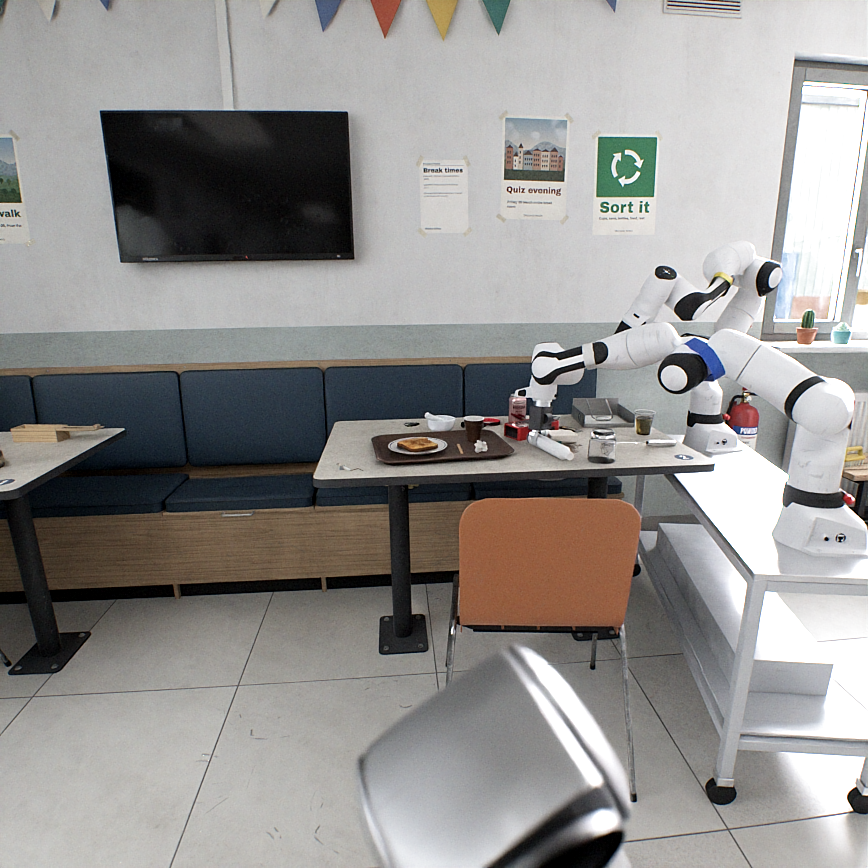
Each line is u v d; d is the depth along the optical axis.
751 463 1.953
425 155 2.368
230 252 2.319
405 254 2.469
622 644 1.407
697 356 1.362
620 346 1.519
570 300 2.593
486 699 0.179
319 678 1.869
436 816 0.150
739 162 2.498
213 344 2.490
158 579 2.295
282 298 2.467
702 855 1.262
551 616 1.338
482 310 2.566
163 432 2.504
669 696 1.768
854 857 1.240
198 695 1.788
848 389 1.259
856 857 1.239
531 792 0.143
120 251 2.276
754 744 1.323
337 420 2.569
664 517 2.930
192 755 1.553
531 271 2.541
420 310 2.540
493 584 1.297
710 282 1.844
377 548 2.353
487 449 1.811
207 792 1.437
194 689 1.815
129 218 2.246
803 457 1.288
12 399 2.411
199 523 2.248
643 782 1.458
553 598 1.310
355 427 2.120
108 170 2.192
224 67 2.192
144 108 2.217
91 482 2.408
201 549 2.279
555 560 1.256
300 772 1.500
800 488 1.300
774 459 2.918
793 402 1.237
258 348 2.514
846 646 1.993
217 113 2.177
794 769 1.485
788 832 1.309
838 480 1.274
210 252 2.312
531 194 2.450
